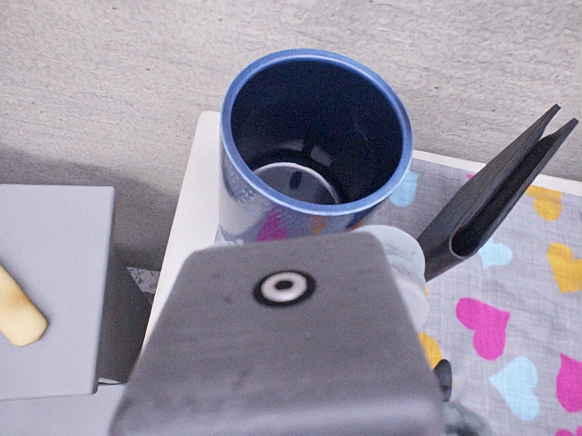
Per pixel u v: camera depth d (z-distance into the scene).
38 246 0.384
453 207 0.248
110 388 0.570
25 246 0.382
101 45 0.327
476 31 0.278
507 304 0.281
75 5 0.295
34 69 0.361
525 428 0.251
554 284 0.293
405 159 0.187
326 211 0.170
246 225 0.206
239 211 0.200
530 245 0.302
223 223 0.244
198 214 0.272
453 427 0.085
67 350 0.355
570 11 0.258
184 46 0.318
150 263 0.856
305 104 0.233
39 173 0.540
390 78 0.325
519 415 0.254
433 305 0.272
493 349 0.267
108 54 0.335
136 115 0.404
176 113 0.395
